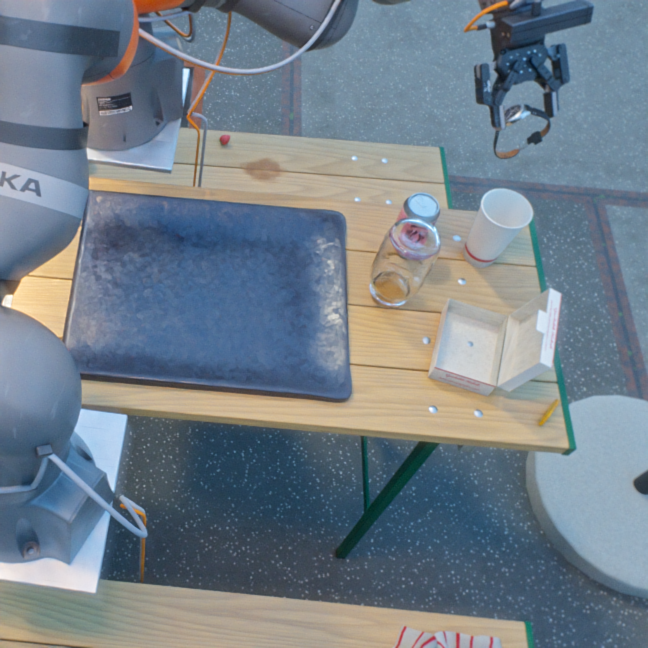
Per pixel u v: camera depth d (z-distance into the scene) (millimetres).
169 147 1617
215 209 1546
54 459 922
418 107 2824
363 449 1864
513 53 1205
